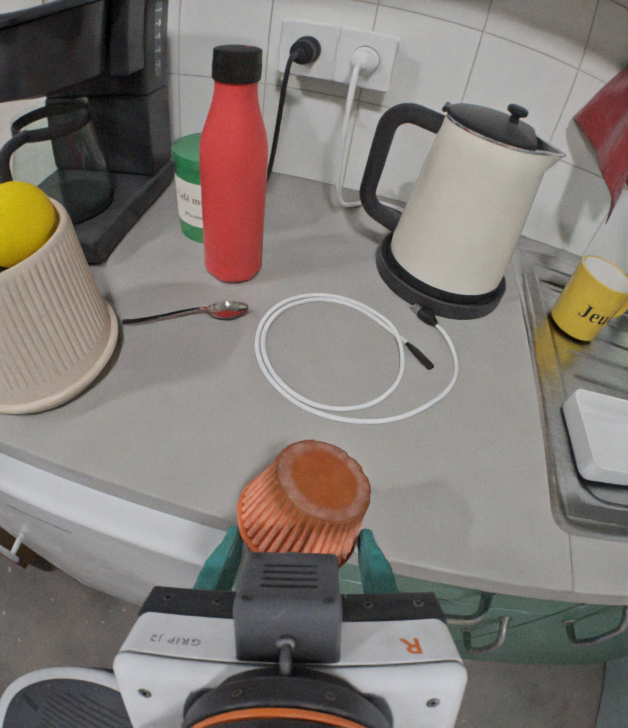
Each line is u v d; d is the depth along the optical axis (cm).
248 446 36.6
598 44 41.2
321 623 11.2
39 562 102.2
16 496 36.4
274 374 41.5
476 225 43.2
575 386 47.9
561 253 67.8
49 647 88.3
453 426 41.1
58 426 34.9
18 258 27.7
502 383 45.8
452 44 48.8
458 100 54.8
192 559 35.7
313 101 59.5
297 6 48.5
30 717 56.4
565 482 38.3
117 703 65.8
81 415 35.9
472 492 36.7
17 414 34.8
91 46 33.5
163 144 56.5
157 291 47.3
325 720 8.7
